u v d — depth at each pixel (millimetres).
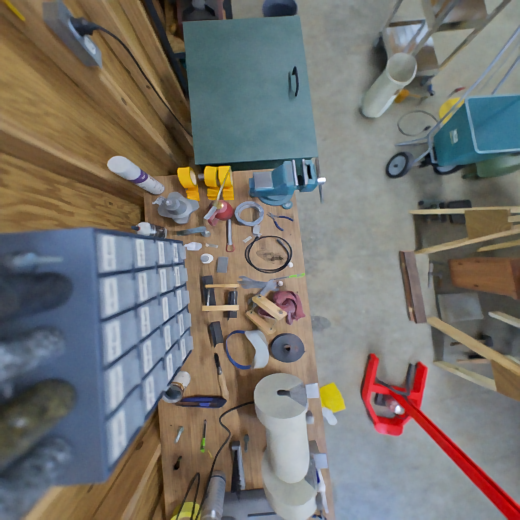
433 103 1675
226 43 753
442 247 1337
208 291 653
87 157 581
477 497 1463
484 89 1687
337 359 1523
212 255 695
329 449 1478
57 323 283
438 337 1541
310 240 1586
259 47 753
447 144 1197
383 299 1558
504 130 1129
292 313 657
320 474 605
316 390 554
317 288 1560
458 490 1465
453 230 1601
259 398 520
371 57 1700
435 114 1668
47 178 459
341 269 1572
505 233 1000
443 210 1311
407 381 1487
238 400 662
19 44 430
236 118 733
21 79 427
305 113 736
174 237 698
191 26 757
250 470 647
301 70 748
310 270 1569
